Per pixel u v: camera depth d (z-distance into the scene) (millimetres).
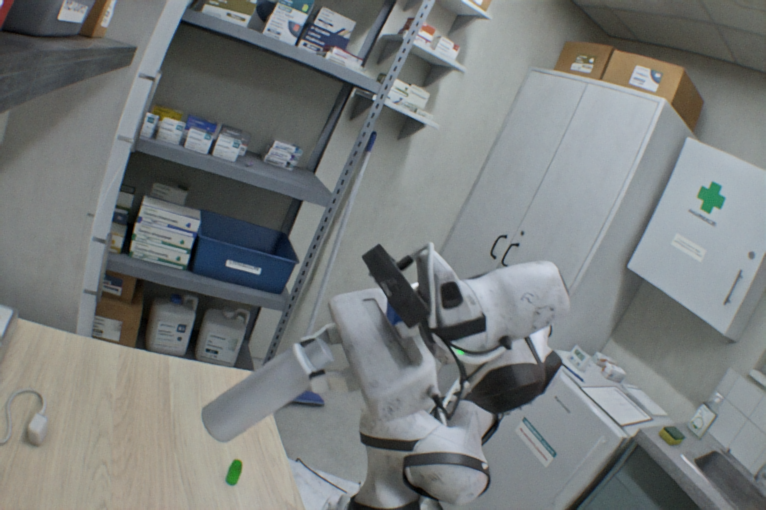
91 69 353
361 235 2279
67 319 829
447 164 2279
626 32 2071
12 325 649
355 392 2480
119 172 1091
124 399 712
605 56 1879
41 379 626
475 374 587
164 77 1591
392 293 448
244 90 1753
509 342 512
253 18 1506
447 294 475
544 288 515
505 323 507
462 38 1992
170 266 1632
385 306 551
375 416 431
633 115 1595
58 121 659
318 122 1941
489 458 1685
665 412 1584
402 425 744
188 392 823
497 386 561
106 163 740
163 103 1639
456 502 689
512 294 507
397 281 458
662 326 1760
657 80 1590
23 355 641
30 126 635
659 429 1245
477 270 2211
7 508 379
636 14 1784
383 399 420
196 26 1540
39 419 519
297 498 709
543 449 1488
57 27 291
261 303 1779
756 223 1242
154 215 1522
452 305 480
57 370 669
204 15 1223
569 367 1629
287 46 1380
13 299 751
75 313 834
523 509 1471
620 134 1642
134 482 568
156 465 623
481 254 2213
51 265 767
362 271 2375
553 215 1880
